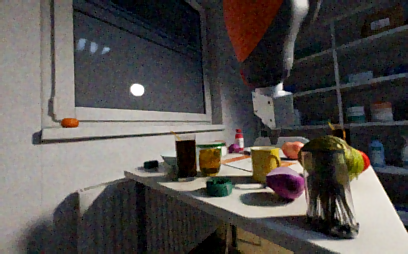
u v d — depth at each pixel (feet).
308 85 6.246
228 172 1.787
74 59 2.575
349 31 5.398
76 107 2.503
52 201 1.985
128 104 3.187
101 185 2.275
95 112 2.689
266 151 1.362
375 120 4.252
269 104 1.008
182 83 4.304
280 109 0.965
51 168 2.000
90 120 2.642
